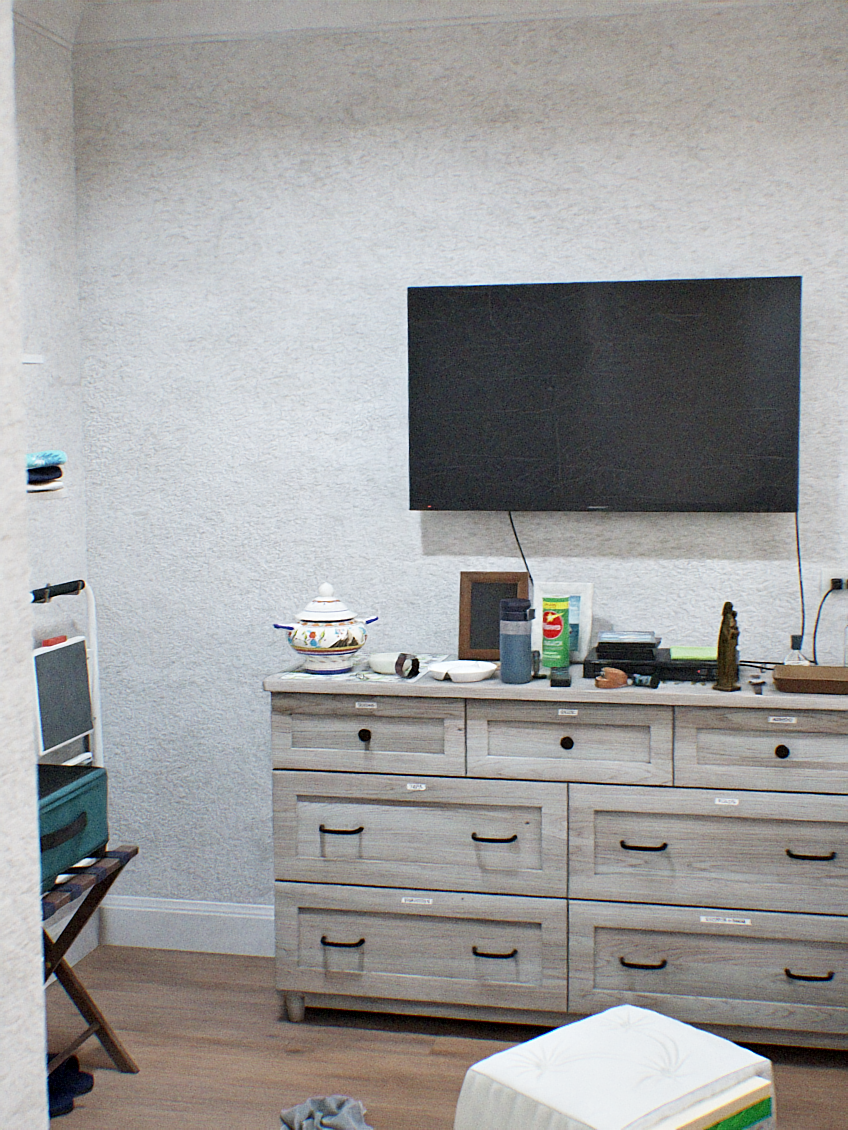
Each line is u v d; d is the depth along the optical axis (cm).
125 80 390.7
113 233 395.3
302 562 392.3
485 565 381.6
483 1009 346.5
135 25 385.2
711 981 332.8
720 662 326.9
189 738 403.9
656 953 335.0
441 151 374.3
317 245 383.5
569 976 339.2
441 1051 341.6
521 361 364.0
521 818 338.9
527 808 338.4
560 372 362.1
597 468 362.3
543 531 377.5
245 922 403.8
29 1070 148.6
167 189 390.9
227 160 386.6
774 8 353.9
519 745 337.5
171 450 397.4
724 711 326.0
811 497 362.4
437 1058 337.9
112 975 390.4
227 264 389.2
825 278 357.0
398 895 346.4
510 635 336.9
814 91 353.6
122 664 406.2
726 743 327.2
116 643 406.0
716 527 368.0
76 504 399.4
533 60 367.3
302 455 389.6
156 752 406.4
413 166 376.2
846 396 358.4
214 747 402.6
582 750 334.4
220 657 399.8
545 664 359.3
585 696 329.9
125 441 400.0
